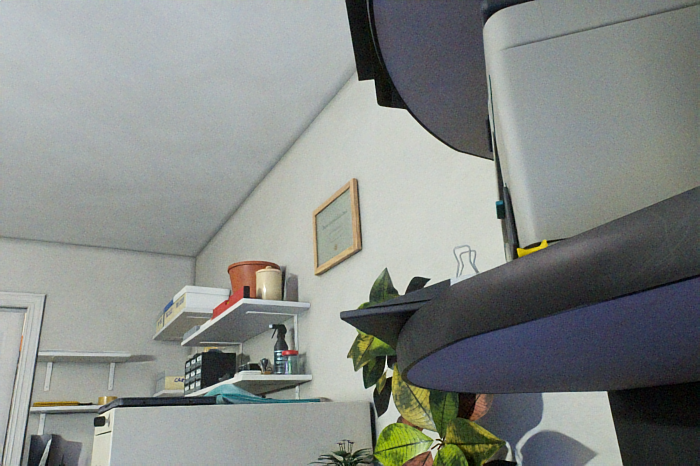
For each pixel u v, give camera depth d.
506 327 0.228
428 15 0.548
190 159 2.421
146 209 2.903
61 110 2.018
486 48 0.311
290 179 2.323
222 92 1.971
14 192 2.626
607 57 0.274
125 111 2.048
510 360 0.351
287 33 1.703
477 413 0.925
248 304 1.880
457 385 0.530
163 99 1.990
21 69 1.791
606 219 0.248
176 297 2.901
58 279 3.228
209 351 2.367
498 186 0.489
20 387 2.945
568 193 0.257
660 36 0.270
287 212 2.304
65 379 3.072
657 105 0.259
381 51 0.596
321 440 1.405
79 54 1.739
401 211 1.532
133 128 2.160
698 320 0.243
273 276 1.990
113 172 2.494
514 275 0.222
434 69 0.631
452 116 0.729
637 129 0.258
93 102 1.983
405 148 1.555
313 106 2.088
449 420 0.919
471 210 1.270
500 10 0.304
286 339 2.138
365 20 0.660
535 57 0.286
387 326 0.402
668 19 0.271
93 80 1.865
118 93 1.941
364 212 1.718
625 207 0.248
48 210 2.844
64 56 1.744
